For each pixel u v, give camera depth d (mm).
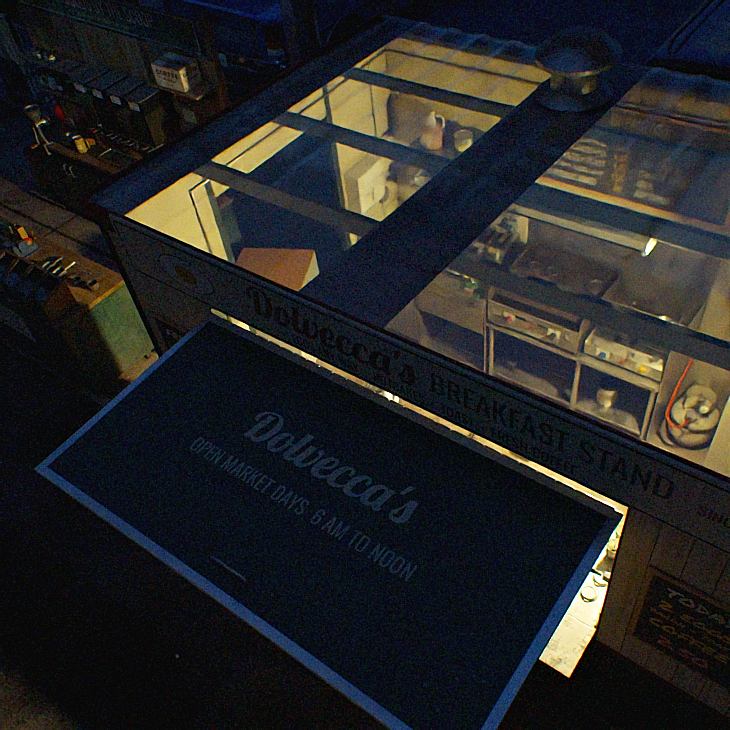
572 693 4261
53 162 7782
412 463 3107
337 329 3202
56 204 8393
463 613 2677
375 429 3244
